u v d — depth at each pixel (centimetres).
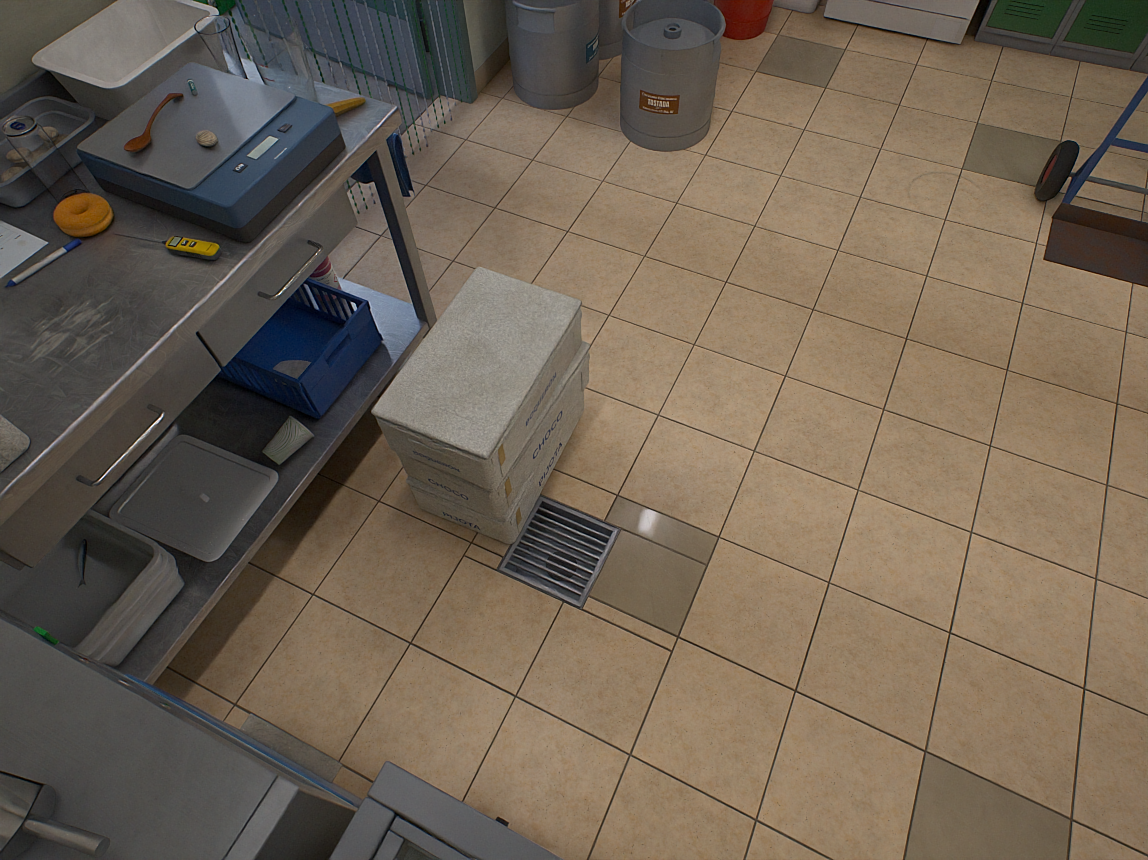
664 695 176.3
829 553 195.2
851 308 241.4
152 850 77.6
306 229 152.0
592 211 269.3
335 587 192.7
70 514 125.4
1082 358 228.4
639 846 159.7
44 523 121.6
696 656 181.2
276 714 175.9
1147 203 264.5
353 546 198.9
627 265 254.1
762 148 286.6
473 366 170.7
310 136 141.9
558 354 177.8
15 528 117.3
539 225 265.8
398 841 85.7
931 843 159.3
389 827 87.1
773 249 256.8
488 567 195.1
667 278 250.4
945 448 211.9
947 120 293.0
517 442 173.1
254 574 195.1
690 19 277.5
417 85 302.9
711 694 176.3
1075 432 214.0
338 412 196.0
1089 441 212.3
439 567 195.1
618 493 206.3
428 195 275.6
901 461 209.9
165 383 133.3
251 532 177.5
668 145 284.5
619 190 275.2
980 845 159.0
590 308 244.0
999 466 208.5
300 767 122.4
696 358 231.5
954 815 162.0
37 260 136.3
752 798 164.2
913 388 223.6
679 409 221.1
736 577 192.0
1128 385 222.6
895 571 192.2
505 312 179.5
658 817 162.6
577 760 169.0
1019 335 233.8
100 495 129.5
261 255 139.1
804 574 192.1
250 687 179.5
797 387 224.6
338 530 201.5
